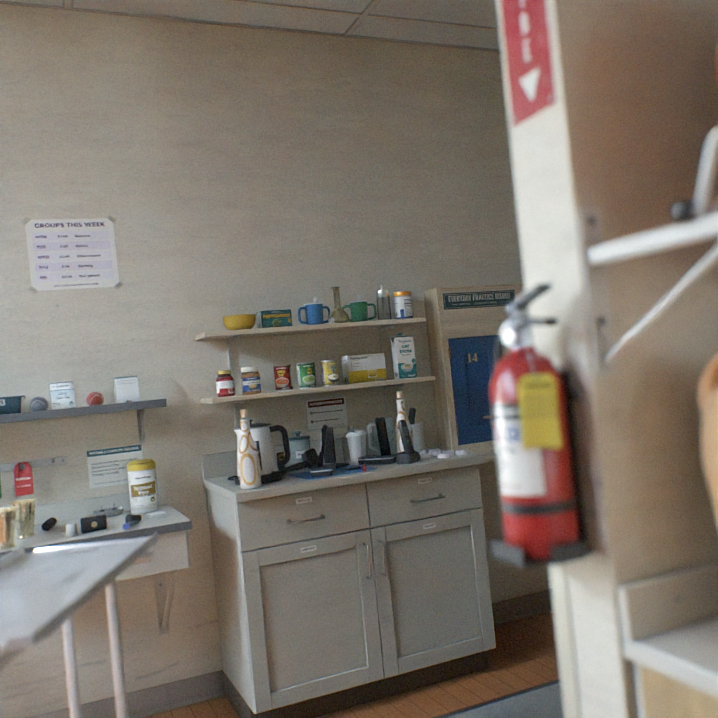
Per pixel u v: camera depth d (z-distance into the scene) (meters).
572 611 1.194
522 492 1.101
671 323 1.178
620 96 1.162
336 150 3.509
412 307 3.621
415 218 3.654
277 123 3.402
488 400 3.615
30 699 2.881
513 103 1.226
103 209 3.086
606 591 1.118
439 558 3.039
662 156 1.190
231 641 2.970
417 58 3.708
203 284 3.230
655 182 1.181
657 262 1.173
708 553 1.182
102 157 3.095
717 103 1.244
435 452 3.204
